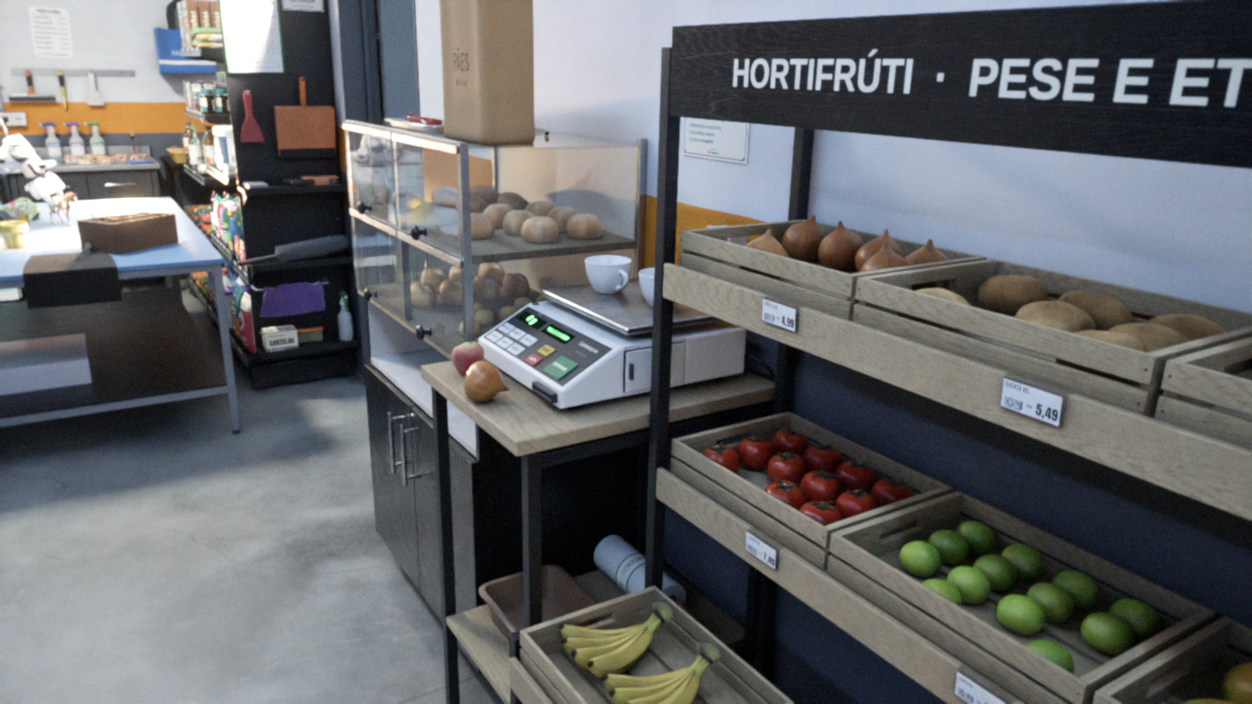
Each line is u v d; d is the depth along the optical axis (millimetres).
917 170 1369
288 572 2698
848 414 1570
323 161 4057
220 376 3692
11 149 3864
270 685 2206
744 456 1537
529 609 1526
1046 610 1119
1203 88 732
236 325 4392
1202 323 967
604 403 1589
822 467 1503
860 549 1189
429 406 2220
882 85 1010
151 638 2375
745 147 1695
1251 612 1054
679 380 1643
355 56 3862
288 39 3845
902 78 985
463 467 2002
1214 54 722
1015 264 1221
